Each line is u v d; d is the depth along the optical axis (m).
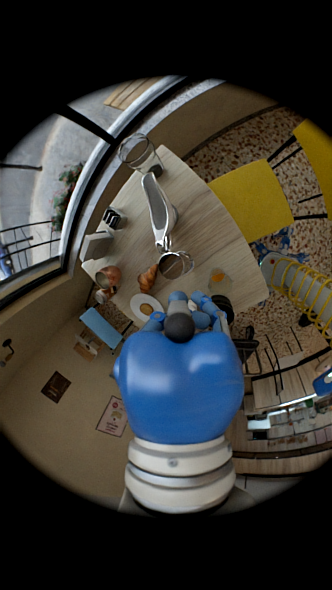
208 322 0.119
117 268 0.440
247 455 1.200
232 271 0.365
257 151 0.365
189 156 0.531
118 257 0.435
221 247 0.332
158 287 0.473
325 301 0.297
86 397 1.150
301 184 0.382
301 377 1.294
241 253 0.325
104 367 1.699
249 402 2.656
